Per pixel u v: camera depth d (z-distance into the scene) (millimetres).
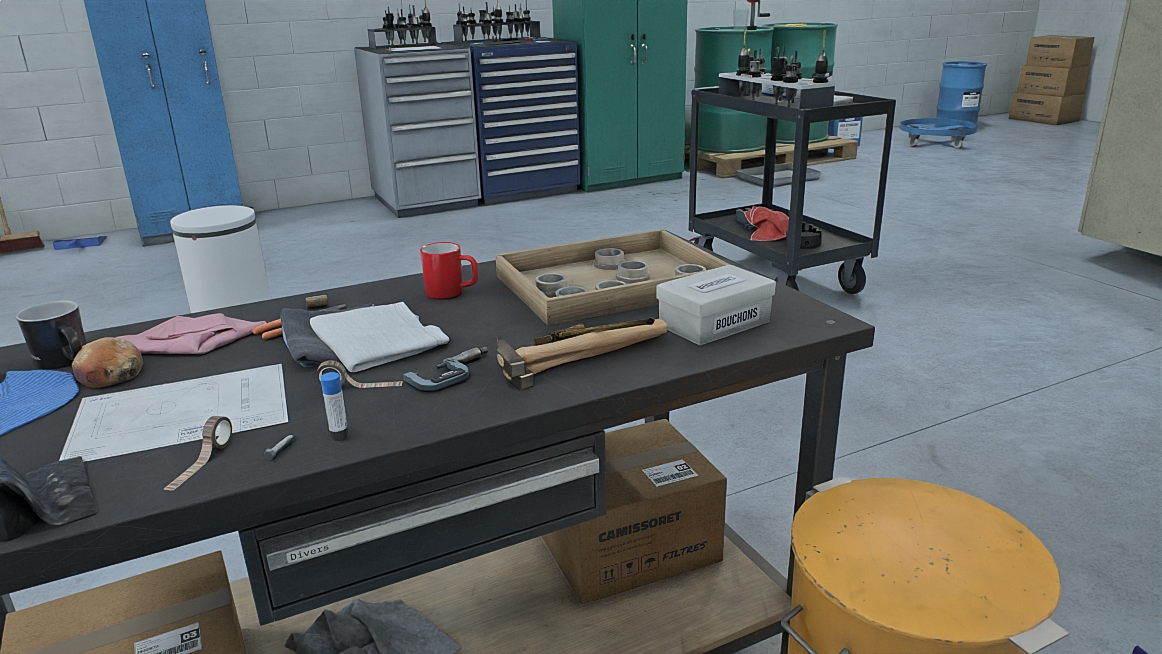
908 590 1147
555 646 1591
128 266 4510
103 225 5150
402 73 4959
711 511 1740
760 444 2628
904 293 3815
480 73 5151
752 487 2413
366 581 1191
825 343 1399
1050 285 3860
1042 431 2651
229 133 4849
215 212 3157
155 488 1032
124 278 4322
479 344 1416
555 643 1598
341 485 1081
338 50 5416
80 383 1316
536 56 5264
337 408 1112
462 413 1192
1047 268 4078
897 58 7573
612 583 1704
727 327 1411
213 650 1336
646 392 1259
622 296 1524
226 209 3199
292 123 5444
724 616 1653
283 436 1144
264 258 4573
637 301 1541
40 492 1026
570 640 1604
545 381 1279
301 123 5469
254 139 5373
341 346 1339
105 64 4438
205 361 1382
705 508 1730
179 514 996
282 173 5523
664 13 5549
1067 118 7783
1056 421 2707
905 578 1168
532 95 5342
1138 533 2161
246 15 5109
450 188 5341
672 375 1287
